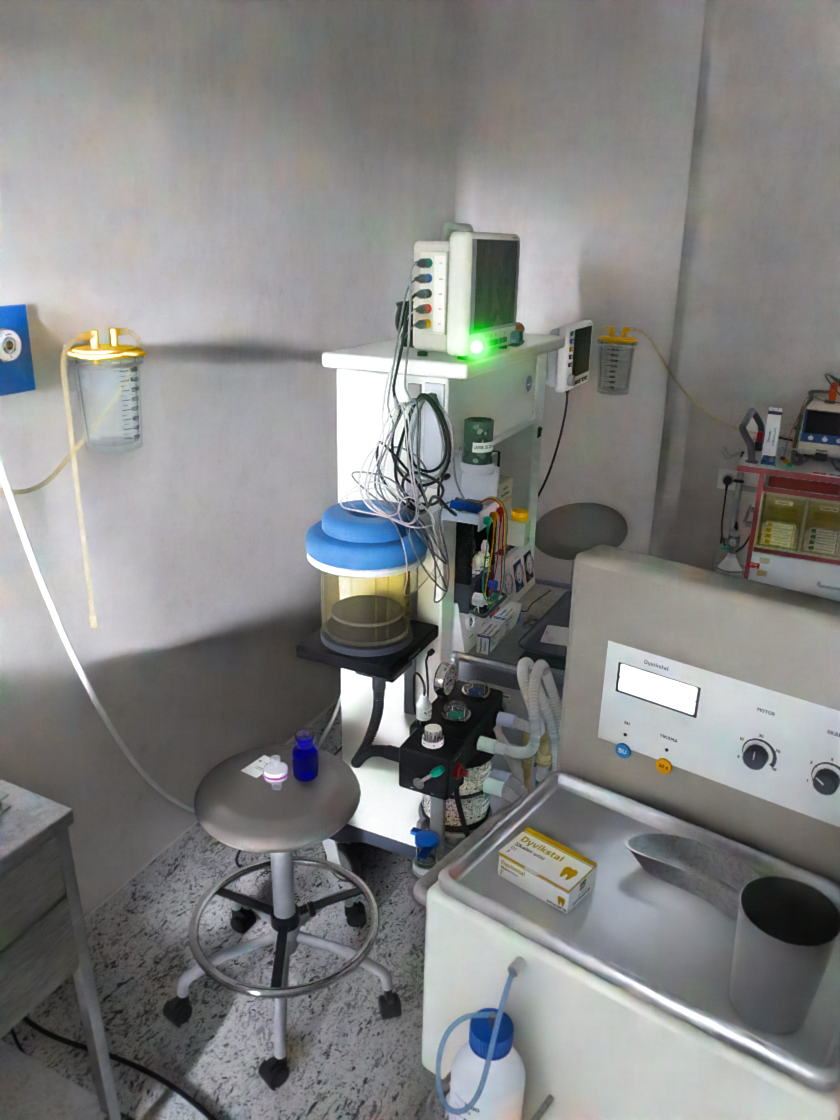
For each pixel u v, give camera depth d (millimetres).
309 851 2500
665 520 3657
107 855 2142
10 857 1217
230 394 2290
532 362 2241
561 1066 947
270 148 2259
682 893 1003
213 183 2084
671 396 3385
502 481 2129
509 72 3162
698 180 3172
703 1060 820
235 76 2083
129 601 2070
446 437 1714
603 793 1166
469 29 3160
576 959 899
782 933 866
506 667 1846
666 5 2866
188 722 2361
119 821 2164
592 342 3342
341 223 2637
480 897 970
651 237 3128
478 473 1710
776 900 859
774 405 3341
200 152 2023
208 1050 1856
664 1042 845
